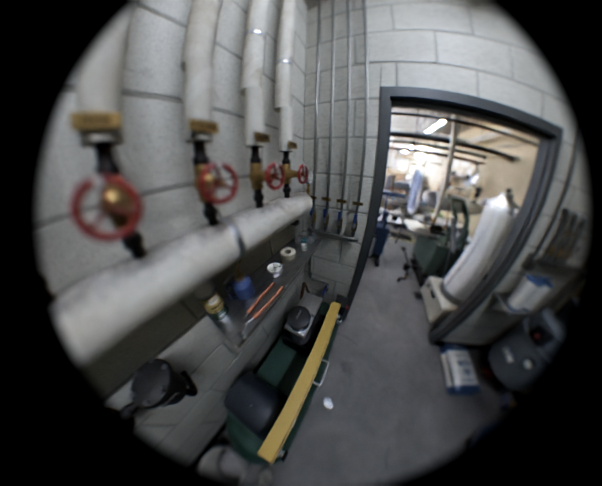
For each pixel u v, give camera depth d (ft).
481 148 2.737
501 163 2.799
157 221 0.670
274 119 1.619
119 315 0.209
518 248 1.055
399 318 3.839
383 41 1.158
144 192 0.561
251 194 1.582
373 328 3.646
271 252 2.204
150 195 0.603
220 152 1.072
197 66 0.389
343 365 2.613
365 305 4.602
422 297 4.338
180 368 0.665
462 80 0.905
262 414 0.676
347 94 1.692
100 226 0.310
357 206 2.305
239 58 0.836
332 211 2.767
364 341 3.251
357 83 1.678
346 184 2.448
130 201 0.336
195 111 0.500
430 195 4.928
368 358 2.721
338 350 3.053
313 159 2.559
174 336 0.715
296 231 2.962
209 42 0.377
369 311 4.322
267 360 1.695
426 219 4.290
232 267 1.448
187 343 0.820
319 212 2.914
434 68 1.040
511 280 1.199
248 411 0.678
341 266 3.162
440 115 4.720
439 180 8.705
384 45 1.189
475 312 1.775
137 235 0.384
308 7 1.175
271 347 2.607
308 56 1.748
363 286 5.571
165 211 0.721
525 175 1.736
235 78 0.910
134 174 0.474
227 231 0.866
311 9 1.200
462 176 5.055
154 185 0.616
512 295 1.024
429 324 3.307
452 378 1.377
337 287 3.479
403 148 5.738
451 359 1.734
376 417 1.243
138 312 0.286
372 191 2.242
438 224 5.156
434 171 9.630
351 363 2.646
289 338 1.790
